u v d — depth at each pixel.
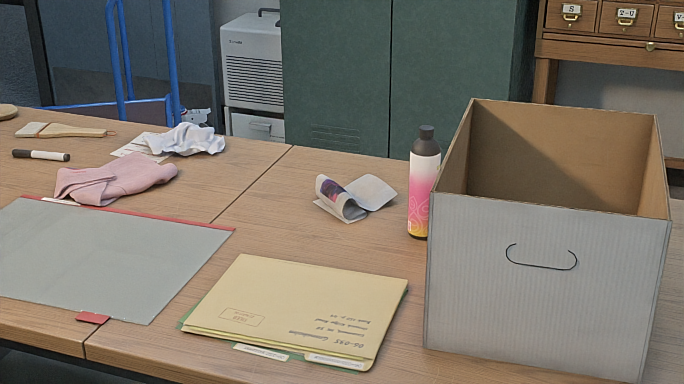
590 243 1.064
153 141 1.849
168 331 1.250
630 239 1.046
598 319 1.107
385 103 3.089
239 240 1.500
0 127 2.007
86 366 1.326
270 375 1.156
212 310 1.281
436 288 1.159
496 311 1.147
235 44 3.533
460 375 1.153
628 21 2.832
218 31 3.926
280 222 1.561
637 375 1.128
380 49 3.005
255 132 3.690
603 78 3.388
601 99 3.427
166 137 1.911
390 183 1.711
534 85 3.052
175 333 1.246
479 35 2.855
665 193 1.090
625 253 1.056
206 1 3.673
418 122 3.074
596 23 2.877
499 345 1.170
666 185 1.112
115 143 1.913
